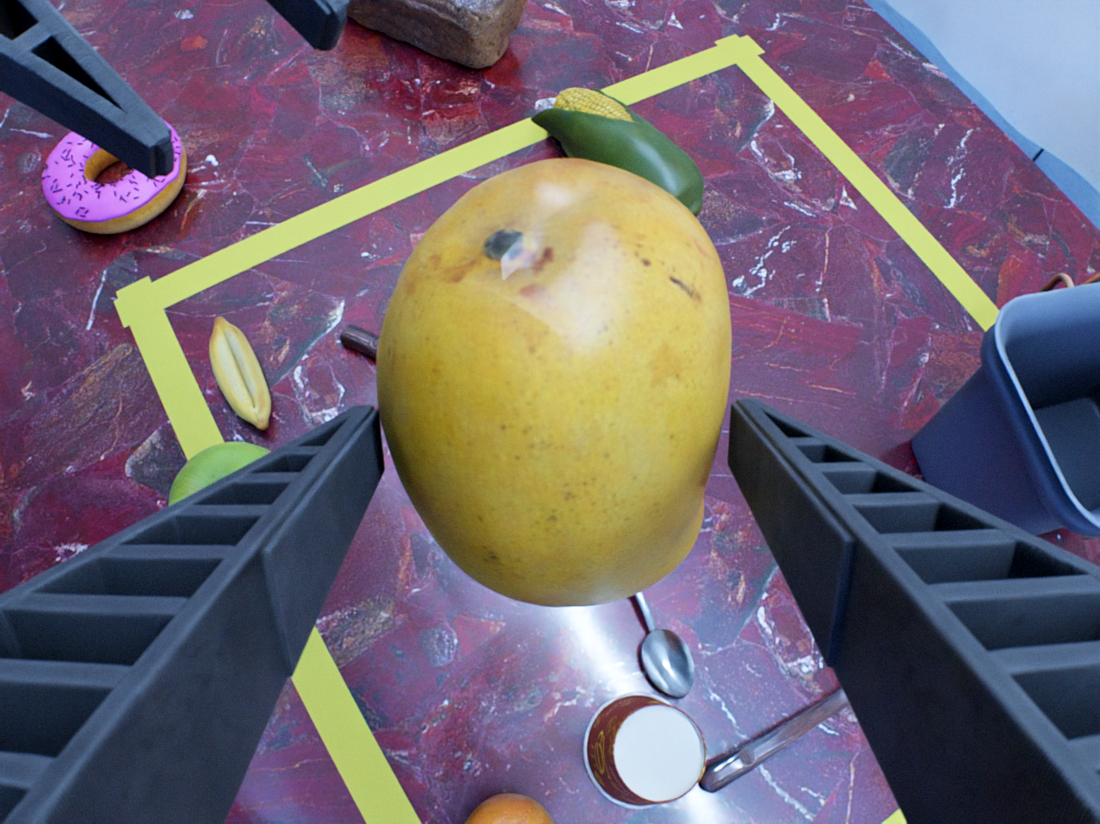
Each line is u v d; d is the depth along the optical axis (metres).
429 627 0.414
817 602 0.094
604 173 0.121
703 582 0.436
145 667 0.061
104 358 0.465
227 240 0.508
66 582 0.077
